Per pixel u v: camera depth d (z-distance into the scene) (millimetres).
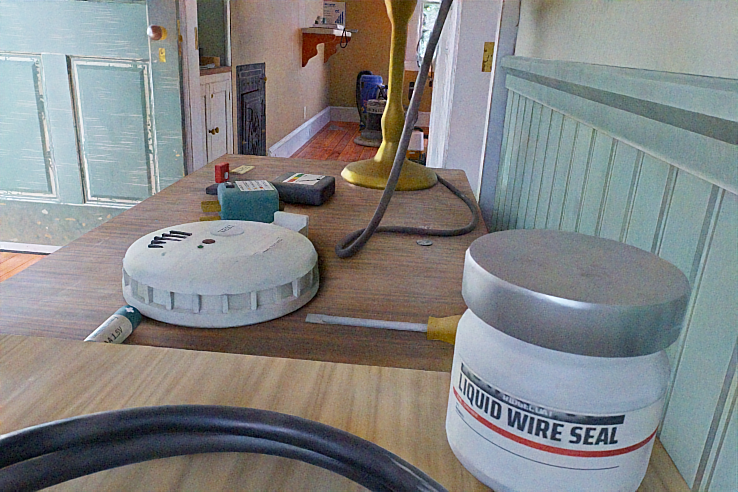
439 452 178
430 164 2411
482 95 1856
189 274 342
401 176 704
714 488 230
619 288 144
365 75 6452
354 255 481
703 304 249
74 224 2491
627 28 369
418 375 219
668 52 307
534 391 146
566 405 144
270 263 363
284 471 166
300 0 5038
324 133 6330
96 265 431
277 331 349
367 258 476
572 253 167
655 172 307
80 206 2461
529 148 627
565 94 477
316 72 6162
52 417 184
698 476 244
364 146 5677
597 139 405
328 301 393
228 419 164
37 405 189
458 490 163
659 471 175
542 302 139
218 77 3065
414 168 730
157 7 2172
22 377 204
